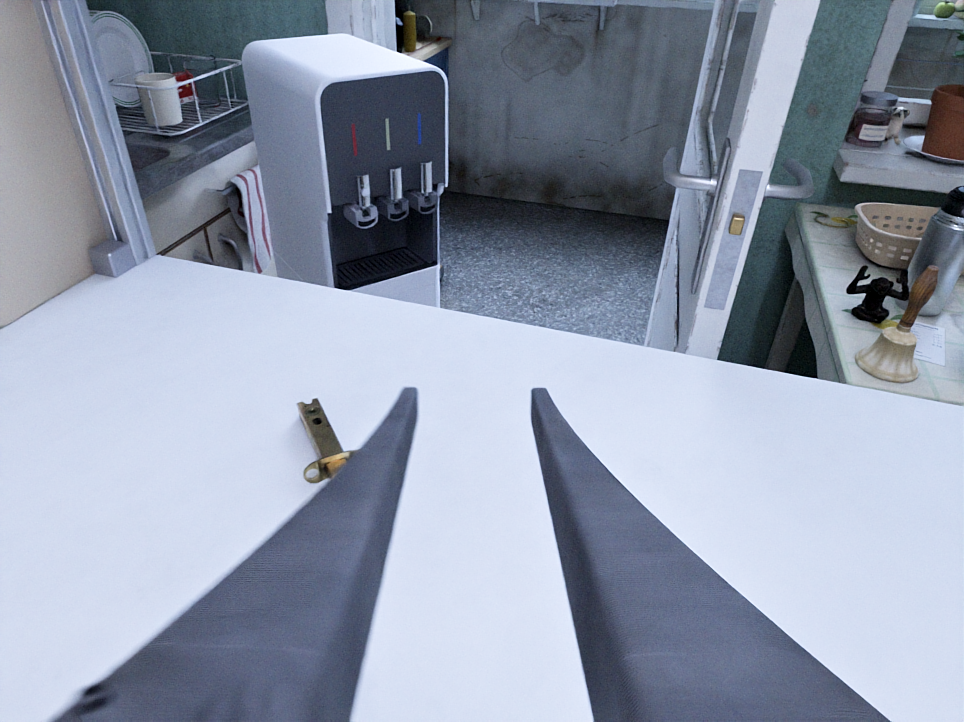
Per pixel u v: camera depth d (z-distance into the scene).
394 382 0.735
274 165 1.363
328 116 1.114
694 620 0.069
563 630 0.493
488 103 3.191
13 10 0.742
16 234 0.798
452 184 3.475
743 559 0.550
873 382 0.925
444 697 0.450
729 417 0.700
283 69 1.184
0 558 0.532
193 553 0.541
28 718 0.432
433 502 0.593
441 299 2.574
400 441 0.125
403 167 1.245
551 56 2.996
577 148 3.192
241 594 0.073
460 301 2.566
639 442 0.665
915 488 0.622
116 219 0.905
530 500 0.598
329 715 0.063
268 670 0.061
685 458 0.647
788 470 0.637
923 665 0.478
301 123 1.169
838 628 0.500
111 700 0.057
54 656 0.467
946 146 1.321
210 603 0.072
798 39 0.627
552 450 0.119
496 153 3.317
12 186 0.781
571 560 0.092
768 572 0.540
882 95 1.365
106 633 0.482
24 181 0.795
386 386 0.729
